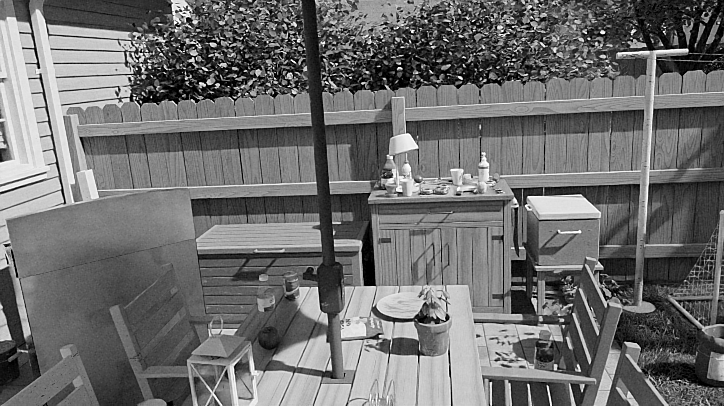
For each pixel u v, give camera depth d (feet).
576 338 6.837
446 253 11.788
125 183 14.480
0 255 11.930
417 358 6.175
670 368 9.733
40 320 7.930
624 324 11.698
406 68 16.589
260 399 5.572
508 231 11.520
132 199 8.417
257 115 13.662
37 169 12.940
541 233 11.404
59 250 7.936
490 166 13.333
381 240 11.873
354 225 13.129
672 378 9.689
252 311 7.638
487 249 12.236
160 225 8.726
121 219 8.368
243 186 14.005
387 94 13.198
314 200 14.024
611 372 9.985
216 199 14.308
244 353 5.252
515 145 13.149
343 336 6.614
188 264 9.092
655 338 10.845
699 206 13.021
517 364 10.432
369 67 18.454
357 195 13.869
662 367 10.041
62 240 7.939
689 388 9.307
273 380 5.900
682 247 13.162
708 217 13.059
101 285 8.345
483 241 11.637
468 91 12.974
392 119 13.031
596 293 6.333
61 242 7.935
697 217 13.086
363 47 17.447
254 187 13.979
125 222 8.409
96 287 8.307
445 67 13.980
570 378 6.038
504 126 13.073
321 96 5.192
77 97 14.667
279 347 6.597
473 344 6.391
